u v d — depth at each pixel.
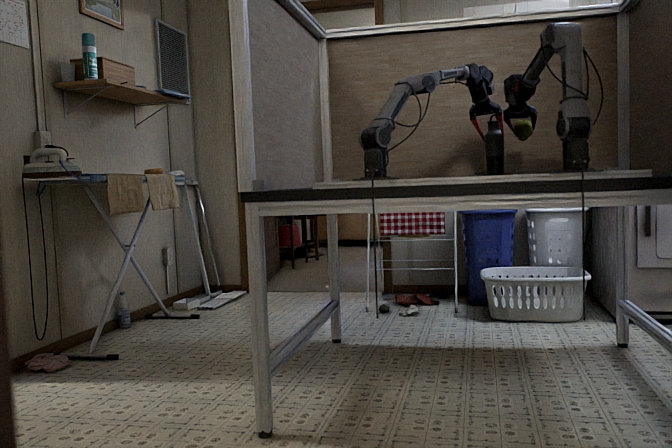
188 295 4.401
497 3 4.003
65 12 3.162
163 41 4.117
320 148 2.937
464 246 3.787
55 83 3.043
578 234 3.586
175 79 4.279
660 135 2.279
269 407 1.926
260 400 1.924
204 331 3.385
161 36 4.093
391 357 2.750
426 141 2.915
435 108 2.894
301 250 6.595
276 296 4.360
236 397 2.308
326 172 2.987
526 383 2.340
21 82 2.846
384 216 3.859
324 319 2.707
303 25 2.672
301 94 2.610
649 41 2.386
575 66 1.698
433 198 1.760
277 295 4.398
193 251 4.508
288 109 2.408
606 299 3.434
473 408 2.108
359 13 5.387
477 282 3.745
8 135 2.760
